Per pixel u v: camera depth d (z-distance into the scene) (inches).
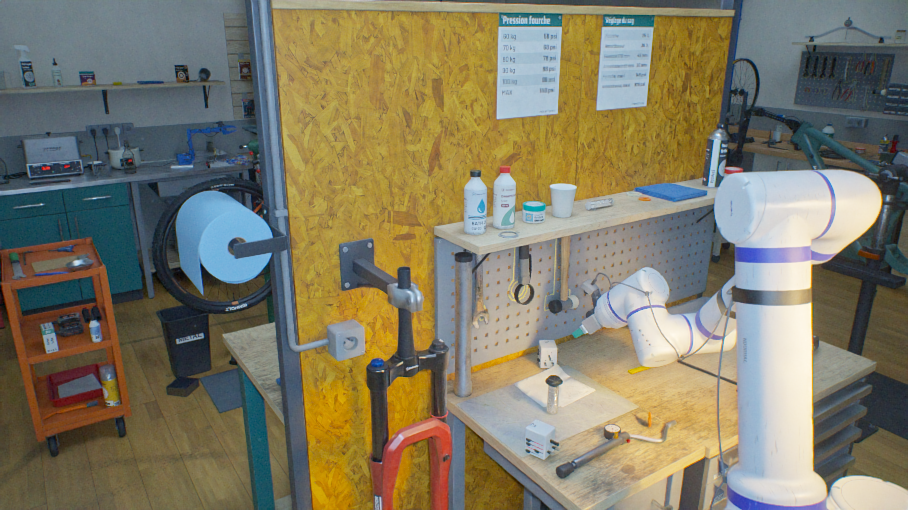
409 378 70.67
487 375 74.74
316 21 54.98
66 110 183.29
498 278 72.90
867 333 166.70
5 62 172.93
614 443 61.19
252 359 78.34
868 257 115.65
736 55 252.93
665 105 81.39
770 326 43.11
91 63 183.56
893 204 112.61
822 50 226.26
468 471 79.54
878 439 123.55
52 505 106.29
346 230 61.75
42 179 172.30
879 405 134.39
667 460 60.01
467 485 80.10
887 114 207.84
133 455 118.78
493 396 70.39
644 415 67.01
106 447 121.05
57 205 167.51
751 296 43.79
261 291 139.77
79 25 179.67
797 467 43.41
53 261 118.15
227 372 147.17
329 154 58.78
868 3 211.93
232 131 190.31
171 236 207.83
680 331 62.52
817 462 73.89
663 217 85.90
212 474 113.72
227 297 188.93
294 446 65.21
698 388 72.06
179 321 140.67
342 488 69.66
